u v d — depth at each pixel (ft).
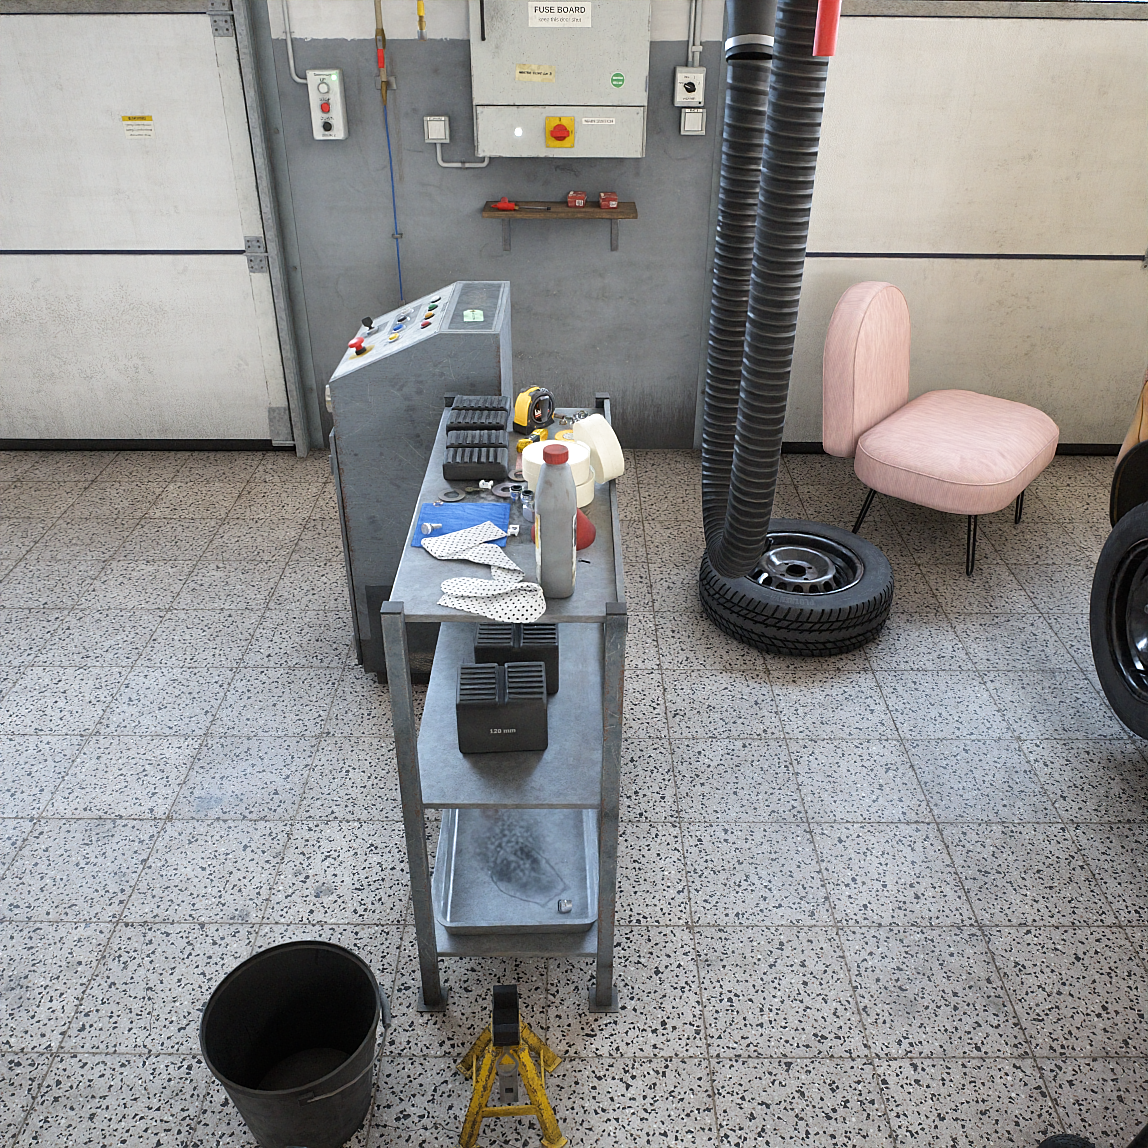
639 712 8.947
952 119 11.475
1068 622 10.196
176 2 10.888
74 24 10.994
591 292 12.697
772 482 5.709
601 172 11.966
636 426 13.622
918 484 10.399
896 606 10.438
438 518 5.859
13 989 6.495
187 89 11.329
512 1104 5.863
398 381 7.737
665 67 11.389
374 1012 5.643
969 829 7.748
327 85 11.247
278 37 11.237
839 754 8.481
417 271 12.566
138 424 13.405
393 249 12.429
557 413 7.242
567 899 6.644
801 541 10.650
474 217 12.233
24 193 11.901
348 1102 5.427
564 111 11.127
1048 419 11.325
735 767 8.340
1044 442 10.969
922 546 11.515
